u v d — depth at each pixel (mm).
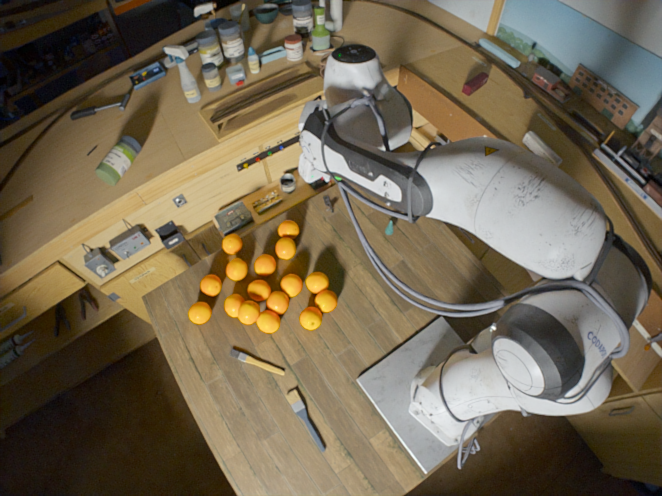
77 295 1428
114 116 1211
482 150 344
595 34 1048
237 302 1000
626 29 954
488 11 1384
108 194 1011
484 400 501
